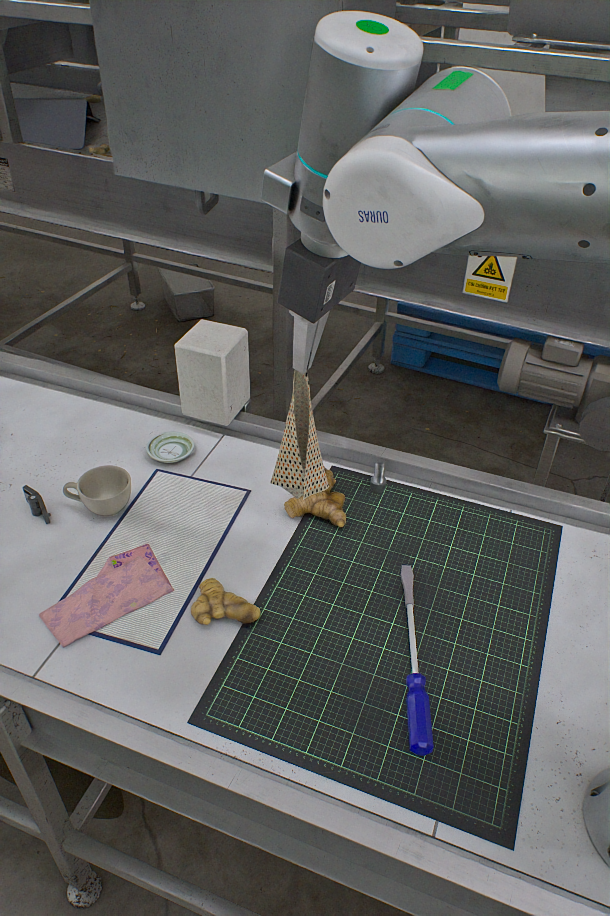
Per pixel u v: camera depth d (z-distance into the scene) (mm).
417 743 936
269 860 1522
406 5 1796
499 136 508
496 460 2581
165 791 1022
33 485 1367
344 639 1099
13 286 3592
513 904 795
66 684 1034
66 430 1502
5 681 1003
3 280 3643
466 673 1056
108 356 3090
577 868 853
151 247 3993
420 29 1882
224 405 1425
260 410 2797
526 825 891
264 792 887
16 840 1545
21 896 1461
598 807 882
